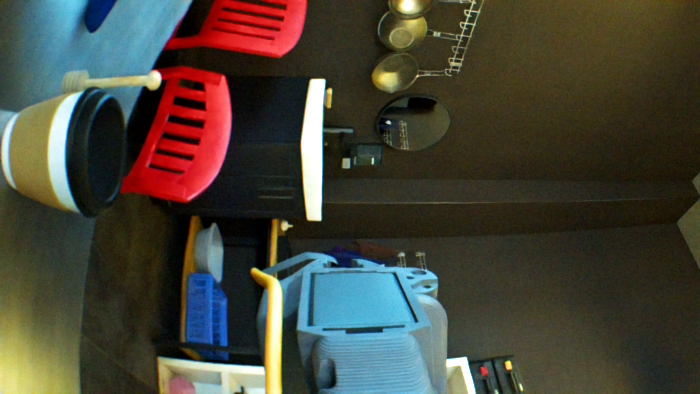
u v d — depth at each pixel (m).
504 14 1.747
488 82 2.016
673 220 3.587
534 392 2.182
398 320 0.082
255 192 1.452
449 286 2.420
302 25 1.169
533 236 2.935
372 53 1.655
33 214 0.072
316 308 0.079
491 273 2.604
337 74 1.660
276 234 1.699
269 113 1.391
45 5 0.062
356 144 1.796
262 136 1.314
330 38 1.514
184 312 1.226
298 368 0.103
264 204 1.534
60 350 0.073
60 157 0.071
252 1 1.220
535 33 1.881
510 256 2.748
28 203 0.066
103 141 0.104
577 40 1.990
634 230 3.380
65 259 0.108
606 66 2.186
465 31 1.747
